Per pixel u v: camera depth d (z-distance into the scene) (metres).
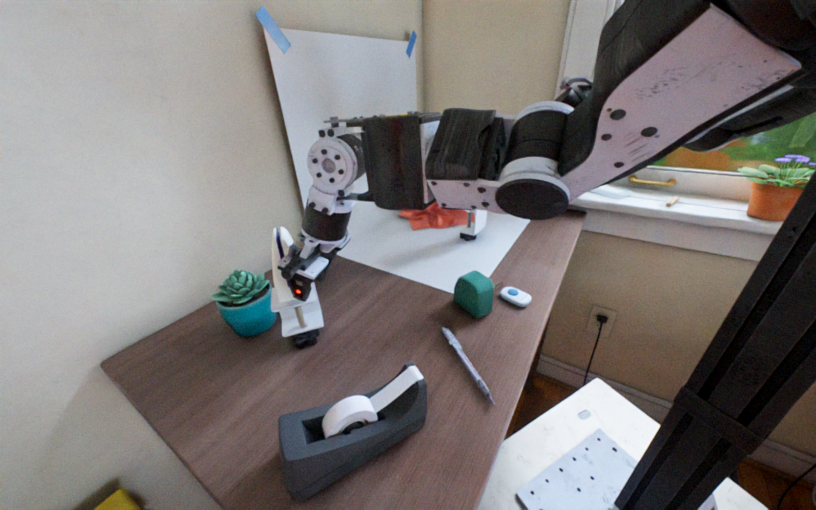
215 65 0.509
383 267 0.663
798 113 0.311
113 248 0.456
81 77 0.390
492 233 0.782
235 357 0.462
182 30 0.463
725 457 0.300
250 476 0.321
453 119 0.276
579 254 0.987
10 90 0.348
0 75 0.340
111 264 0.458
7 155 0.357
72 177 0.404
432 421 0.364
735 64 0.134
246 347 0.479
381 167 0.306
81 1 0.376
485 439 0.344
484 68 0.899
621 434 0.602
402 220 0.877
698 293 0.859
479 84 0.925
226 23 0.508
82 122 0.400
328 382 0.417
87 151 0.410
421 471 0.318
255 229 0.638
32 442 0.432
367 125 0.296
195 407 0.393
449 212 0.902
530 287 0.582
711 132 0.356
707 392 0.306
